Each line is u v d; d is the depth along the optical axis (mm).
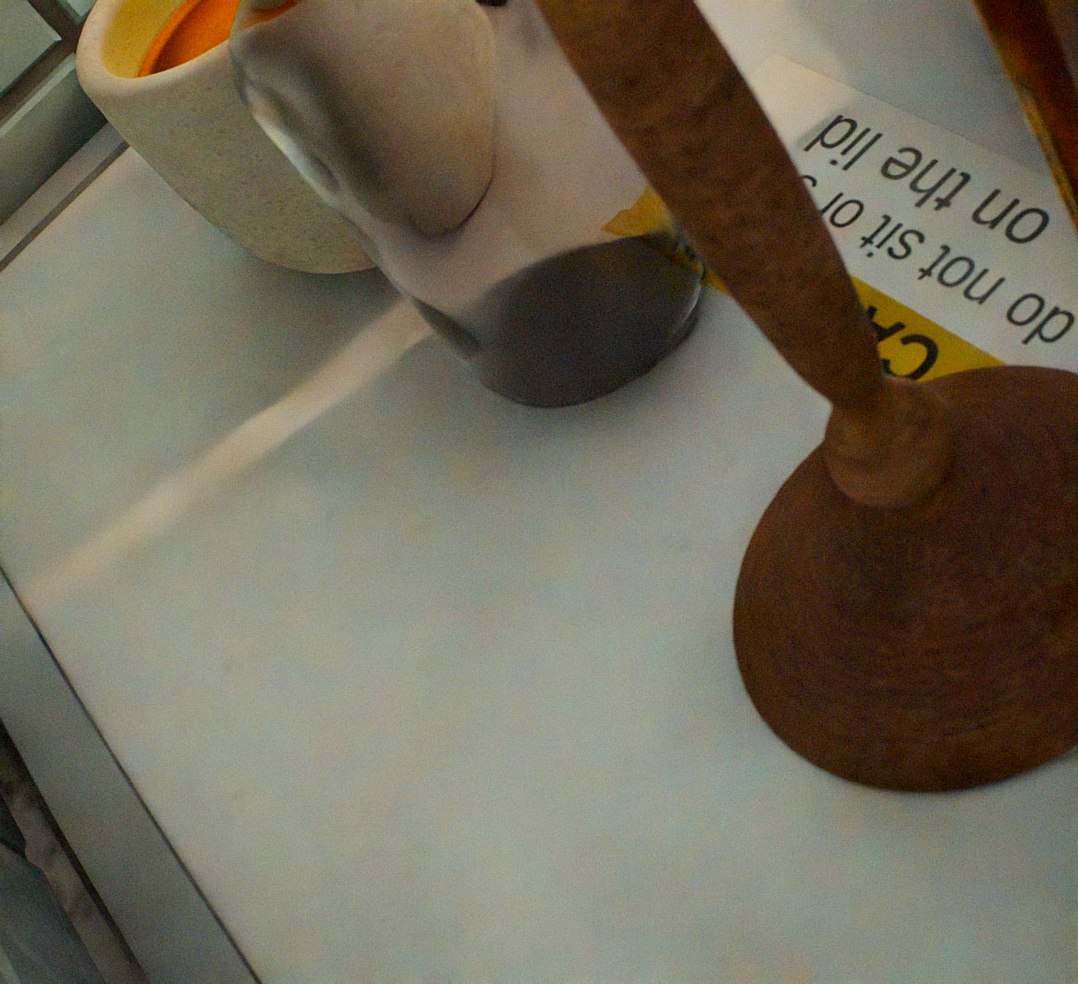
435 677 242
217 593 274
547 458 256
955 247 240
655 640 227
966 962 180
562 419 259
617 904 206
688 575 231
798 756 206
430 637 247
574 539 244
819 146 266
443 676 241
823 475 215
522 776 225
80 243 361
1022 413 205
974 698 190
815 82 275
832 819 199
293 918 229
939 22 270
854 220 253
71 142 394
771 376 244
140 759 261
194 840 246
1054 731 188
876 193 254
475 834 223
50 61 386
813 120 270
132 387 319
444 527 258
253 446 291
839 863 195
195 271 332
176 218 347
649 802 213
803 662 204
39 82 387
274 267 319
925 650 193
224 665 264
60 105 389
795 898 195
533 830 219
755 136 155
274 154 266
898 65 269
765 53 286
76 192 374
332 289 306
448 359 279
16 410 336
